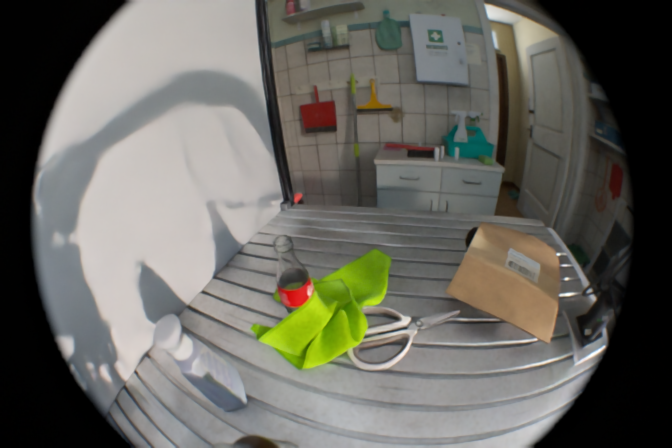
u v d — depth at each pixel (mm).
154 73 238
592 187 839
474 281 293
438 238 516
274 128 632
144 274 284
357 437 175
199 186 409
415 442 153
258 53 503
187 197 380
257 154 592
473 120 1046
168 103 293
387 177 1152
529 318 208
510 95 2087
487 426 130
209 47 337
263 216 649
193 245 402
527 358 191
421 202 1158
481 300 266
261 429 178
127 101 206
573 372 107
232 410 199
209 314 360
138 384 189
